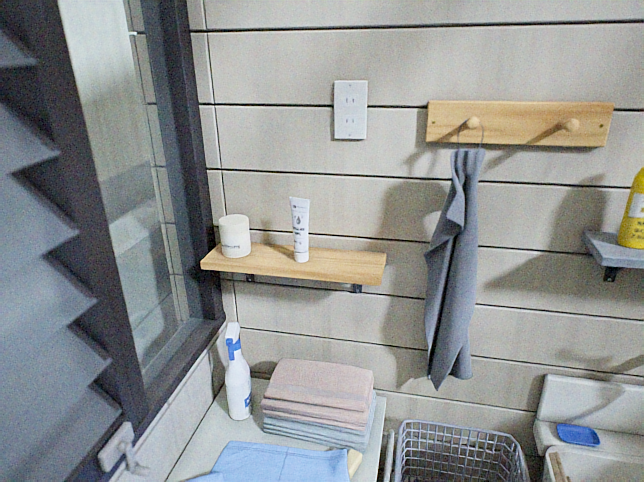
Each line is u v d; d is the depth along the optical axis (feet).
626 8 2.631
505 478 4.238
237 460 3.460
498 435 4.056
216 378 4.124
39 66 2.006
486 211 3.282
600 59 2.759
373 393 3.861
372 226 3.525
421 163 3.247
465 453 3.914
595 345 3.510
